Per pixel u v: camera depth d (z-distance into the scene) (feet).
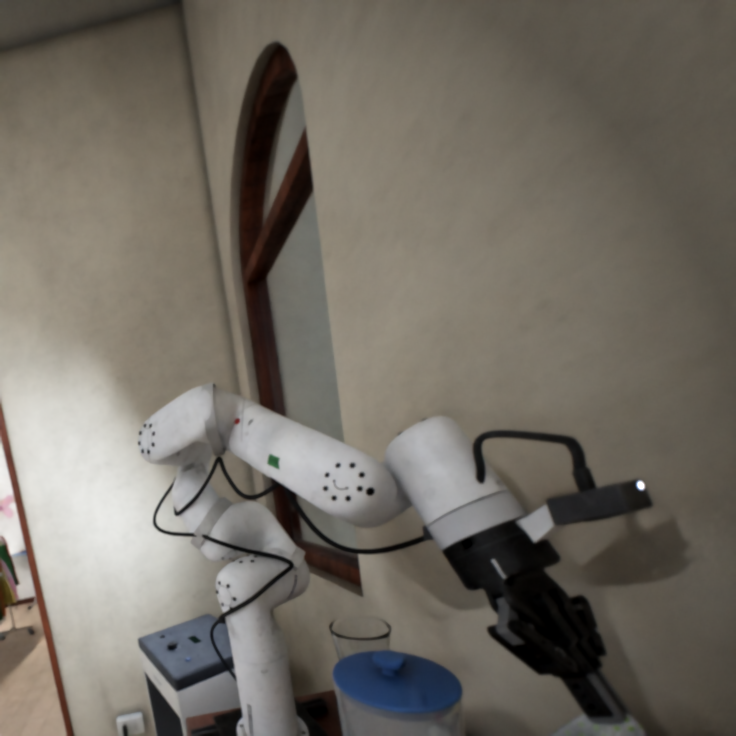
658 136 0.909
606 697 0.962
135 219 4.613
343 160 2.051
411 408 1.881
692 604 0.998
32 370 4.847
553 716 1.435
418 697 1.167
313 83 2.190
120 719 5.277
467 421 1.576
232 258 4.216
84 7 4.198
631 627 1.140
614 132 0.983
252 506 2.132
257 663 1.864
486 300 1.402
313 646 3.834
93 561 5.125
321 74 2.104
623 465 1.089
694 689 1.024
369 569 2.532
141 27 4.372
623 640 1.166
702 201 0.861
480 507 1.122
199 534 2.013
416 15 1.475
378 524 1.478
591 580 1.224
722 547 0.926
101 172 4.560
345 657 1.495
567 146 1.085
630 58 0.932
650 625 1.094
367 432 2.279
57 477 5.002
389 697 1.196
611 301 1.050
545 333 1.227
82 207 4.610
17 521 19.640
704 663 0.995
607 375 1.088
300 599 3.965
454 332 1.561
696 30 0.827
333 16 1.929
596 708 0.971
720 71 0.805
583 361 1.139
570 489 1.237
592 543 1.202
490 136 1.286
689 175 0.873
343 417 2.512
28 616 17.257
